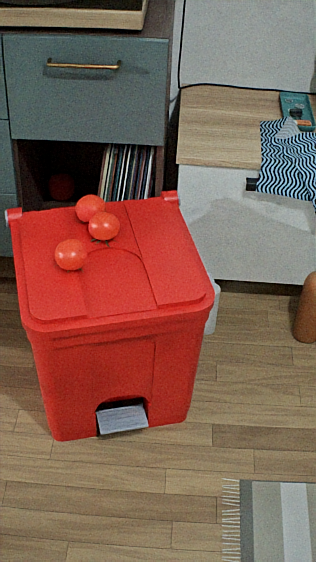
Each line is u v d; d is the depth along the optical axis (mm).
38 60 1499
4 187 1747
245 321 1959
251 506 1515
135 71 1508
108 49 1474
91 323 1347
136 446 1634
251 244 1842
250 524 1481
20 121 1611
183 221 1600
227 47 1879
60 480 1554
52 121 1608
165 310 1381
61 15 1437
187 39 1870
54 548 1426
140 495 1534
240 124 1792
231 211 1771
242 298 2029
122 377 1509
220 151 1684
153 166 1742
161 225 1564
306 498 1533
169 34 1484
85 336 1368
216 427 1684
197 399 1746
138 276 1449
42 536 1445
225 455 1623
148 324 1376
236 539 1455
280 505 1518
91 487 1544
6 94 1568
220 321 1955
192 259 1480
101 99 1562
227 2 1786
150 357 1481
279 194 1688
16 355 1830
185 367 1526
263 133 1760
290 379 1805
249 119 1815
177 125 2064
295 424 1697
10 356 1827
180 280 1429
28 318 1350
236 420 1701
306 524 1483
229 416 1710
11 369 1794
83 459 1600
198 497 1536
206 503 1525
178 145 1697
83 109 1582
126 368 1489
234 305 2006
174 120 2053
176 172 2182
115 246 1509
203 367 1826
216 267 1905
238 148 1699
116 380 1512
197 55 1902
